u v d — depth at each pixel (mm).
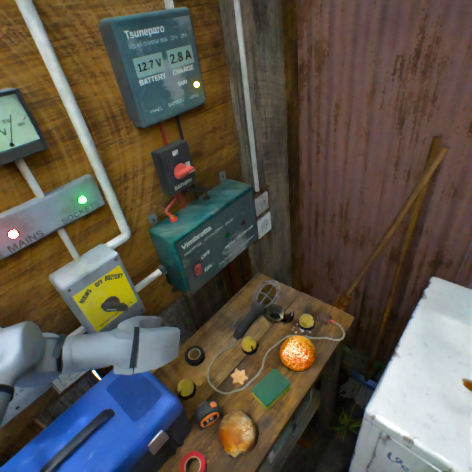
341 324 1026
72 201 601
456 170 948
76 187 598
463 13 753
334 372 1175
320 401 1380
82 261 650
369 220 1245
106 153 644
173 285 881
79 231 654
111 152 651
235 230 905
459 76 824
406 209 1022
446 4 765
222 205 833
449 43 792
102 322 687
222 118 861
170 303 944
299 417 1365
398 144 1005
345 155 1156
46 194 570
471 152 893
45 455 657
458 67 816
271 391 849
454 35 780
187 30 643
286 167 1239
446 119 894
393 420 730
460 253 1077
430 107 891
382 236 1238
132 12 593
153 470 738
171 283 883
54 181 585
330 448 1424
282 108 1093
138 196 737
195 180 812
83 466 631
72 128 579
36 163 552
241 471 738
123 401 725
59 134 565
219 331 1065
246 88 900
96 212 669
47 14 499
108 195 656
